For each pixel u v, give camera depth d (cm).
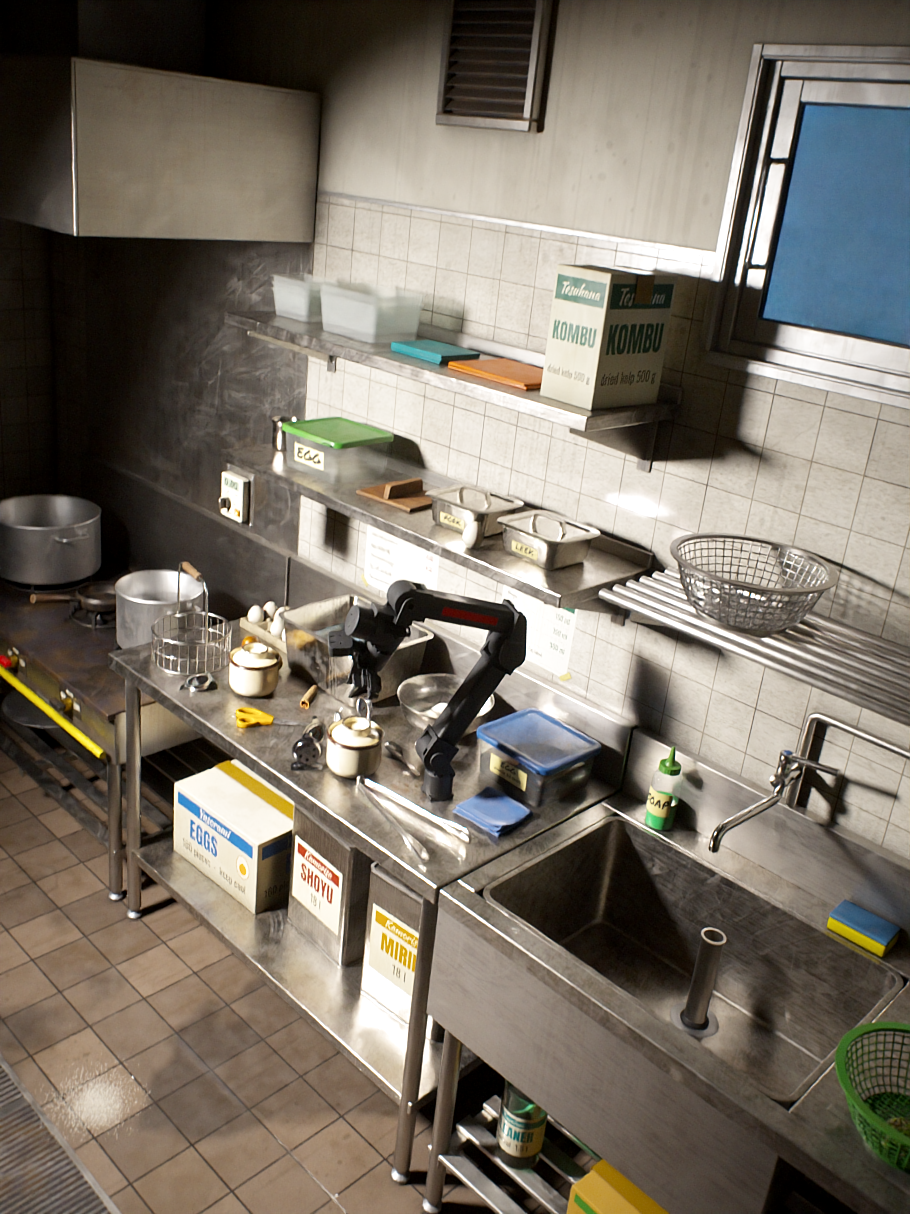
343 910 256.5
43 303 385.1
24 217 250.9
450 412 259.4
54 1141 236.7
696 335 209.5
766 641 187.9
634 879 231.3
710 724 224.5
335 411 289.0
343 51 261.6
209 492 338.4
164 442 351.2
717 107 197.9
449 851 212.9
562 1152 227.0
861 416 189.9
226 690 264.8
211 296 317.7
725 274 203.5
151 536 362.2
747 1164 163.4
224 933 269.4
